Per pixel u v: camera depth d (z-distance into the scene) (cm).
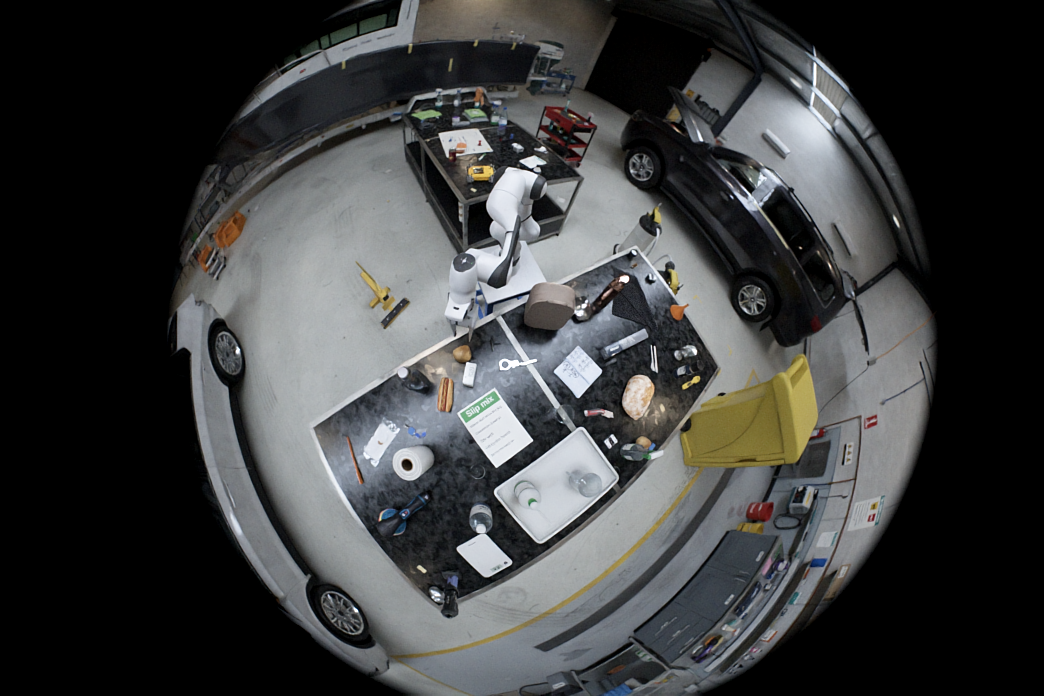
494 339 114.6
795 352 379.2
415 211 222.7
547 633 101.1
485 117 195.0
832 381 243.4
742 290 296.7
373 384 89.7
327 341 151.4
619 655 77.6
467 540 76.5
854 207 176.8
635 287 151.5
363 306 173.1
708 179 251.1
